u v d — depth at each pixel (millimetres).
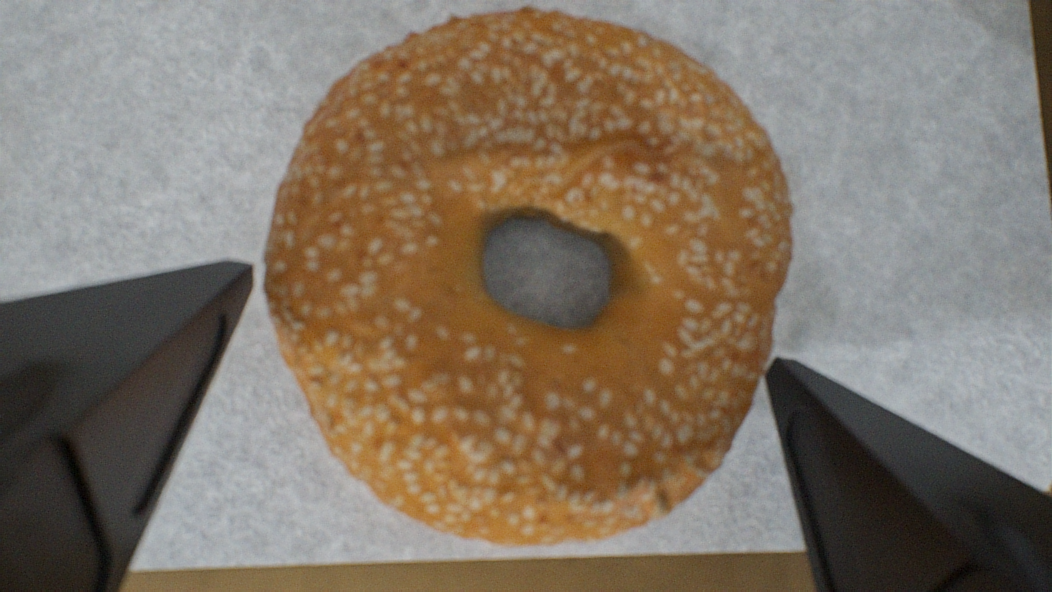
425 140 97
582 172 103
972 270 127
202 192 121
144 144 122
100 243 119
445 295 98
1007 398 125
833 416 98
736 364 102
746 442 121
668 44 106
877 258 127
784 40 131
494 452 91
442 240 99
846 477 92
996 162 130
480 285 105
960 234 128
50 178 120
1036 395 125
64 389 64
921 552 77
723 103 103
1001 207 129
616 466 93
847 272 126
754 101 129
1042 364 126
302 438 117
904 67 132
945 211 129
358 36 127
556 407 93
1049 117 135
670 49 106
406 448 91
